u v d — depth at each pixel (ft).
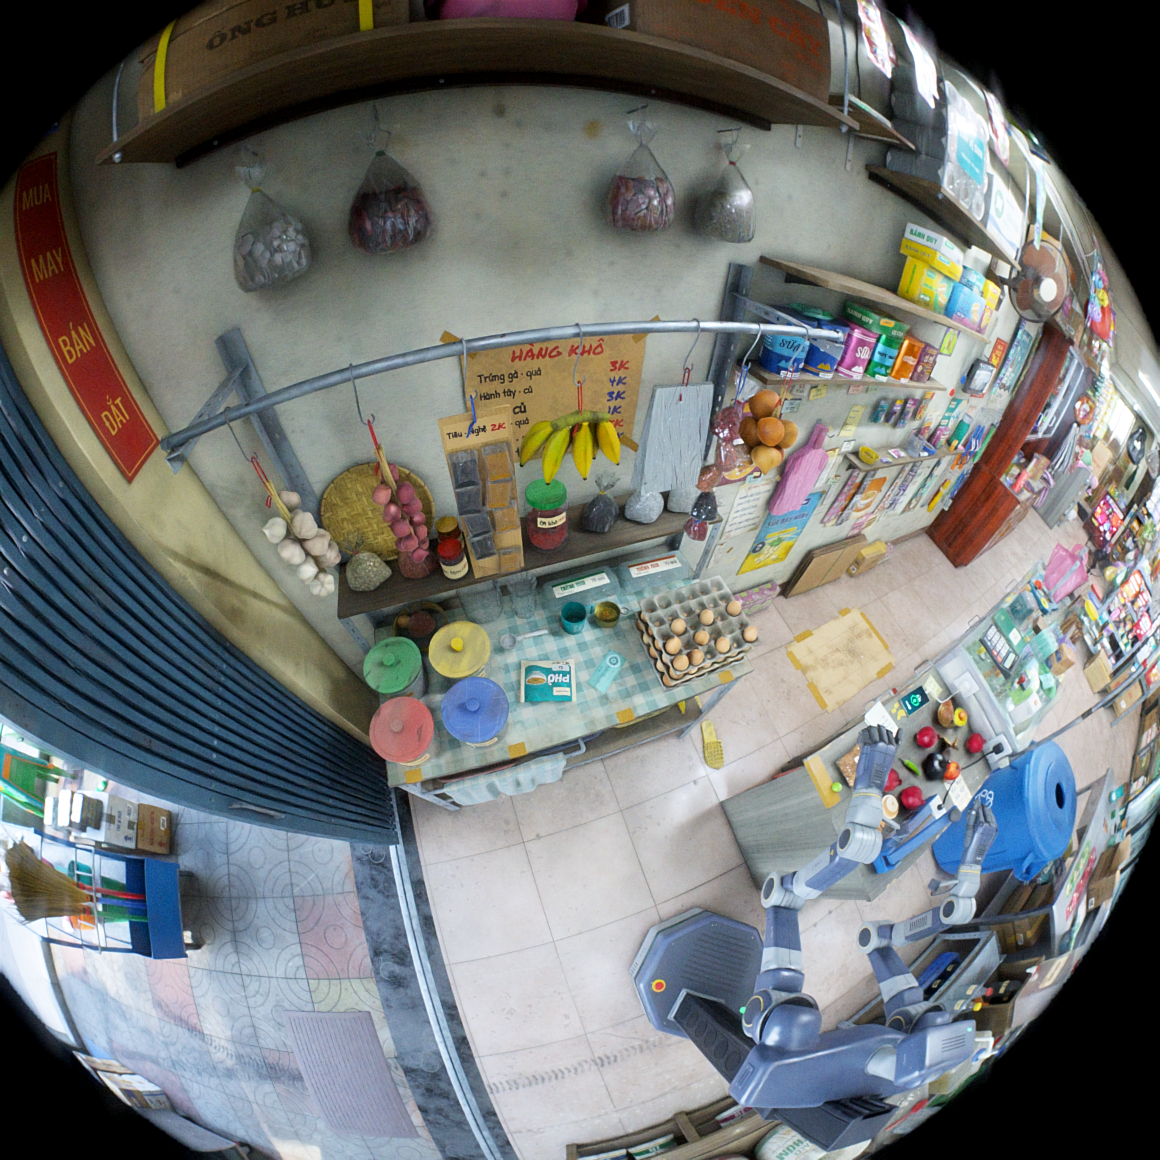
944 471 5.859
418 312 2.131
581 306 2.383
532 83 1.132
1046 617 6.047
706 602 3.777
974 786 2.497
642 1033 3.062
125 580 1.624
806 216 1.973
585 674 3.784
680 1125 1.784
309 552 1.923
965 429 4.446
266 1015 2.873
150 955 2.374
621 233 2.017
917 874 3.638
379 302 2.002
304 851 4.674
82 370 1.121
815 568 6.553
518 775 3.429
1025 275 1.598
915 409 4.123
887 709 3.285
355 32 0.459
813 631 6.691
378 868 4.613
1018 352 3.496
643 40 0.661
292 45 0.414
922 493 6.331
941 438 4.567
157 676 1.748
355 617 4.177
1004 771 3.041
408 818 5.100
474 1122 2.140
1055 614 6.034
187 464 2.233
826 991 2.912
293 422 2.388
